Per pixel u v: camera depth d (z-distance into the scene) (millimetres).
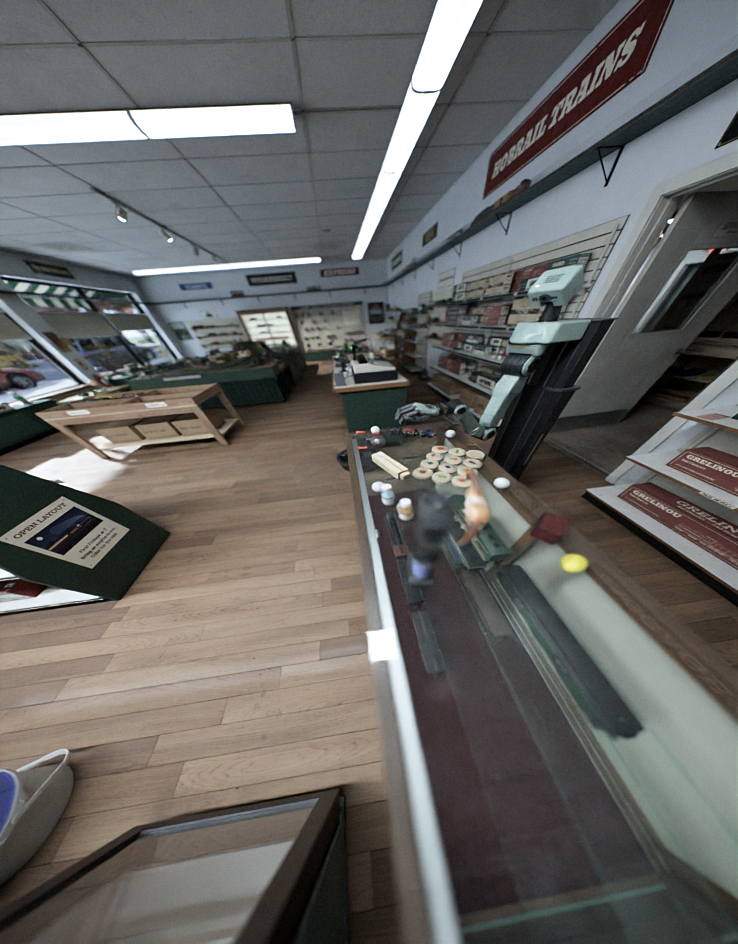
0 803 633
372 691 922
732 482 1080
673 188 1232
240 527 1729
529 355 886
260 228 3949
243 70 1493
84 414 2420
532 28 1398
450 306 3285
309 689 941
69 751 845
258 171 2484
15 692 1001
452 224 3273
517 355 918
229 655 1058
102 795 759
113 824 712
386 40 1396
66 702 961
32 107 1612
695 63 1102
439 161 2575
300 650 1055
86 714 926
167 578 1413
